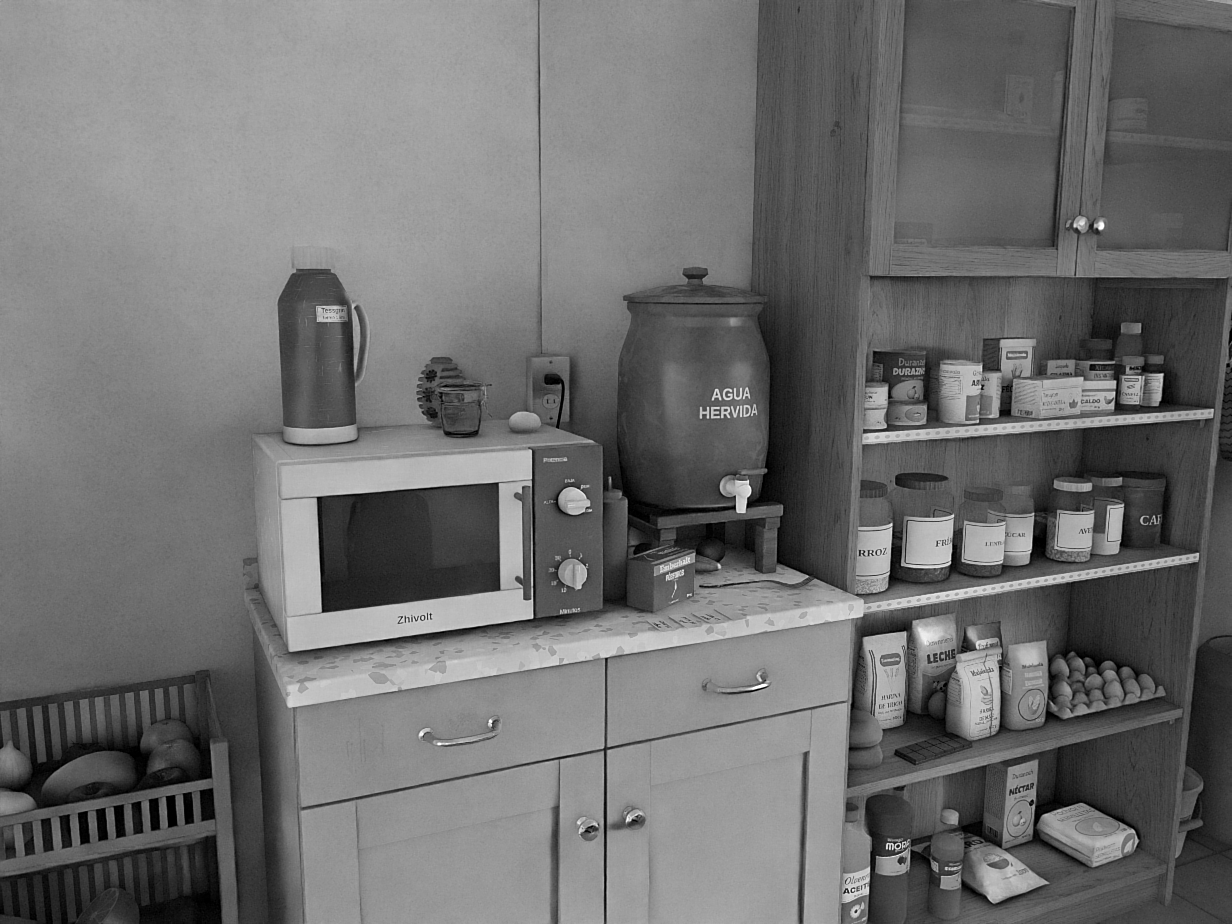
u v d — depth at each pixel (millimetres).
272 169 1664
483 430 1657
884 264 1732
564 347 1918
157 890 1764
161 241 1614
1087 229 1904
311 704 1348
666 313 1700
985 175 1801
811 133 1831
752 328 1738
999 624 2304
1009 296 2299
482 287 1836
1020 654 2144
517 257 1854
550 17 1812
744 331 1720
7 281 1537
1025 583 2014
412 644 1465
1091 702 2258
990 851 2284
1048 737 2124
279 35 1638
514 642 1475
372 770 1396
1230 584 2827
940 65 1727
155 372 1639
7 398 1560
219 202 1639
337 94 1687
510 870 1516
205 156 1621
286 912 1574
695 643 1579
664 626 1535
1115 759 2441
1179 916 2313
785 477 1975
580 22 1836
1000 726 2175
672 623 1559
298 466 1357
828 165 1794
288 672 1359
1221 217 2062
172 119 1594
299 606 1385
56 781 1472
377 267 1756
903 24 1680
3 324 1543
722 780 1650
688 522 1733
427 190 1771
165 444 1661
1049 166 1858
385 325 1776
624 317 1959
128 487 1648
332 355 1491
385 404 1797
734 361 1697
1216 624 2829
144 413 1641
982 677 2104
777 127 1921
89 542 1637
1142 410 2129
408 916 1460
